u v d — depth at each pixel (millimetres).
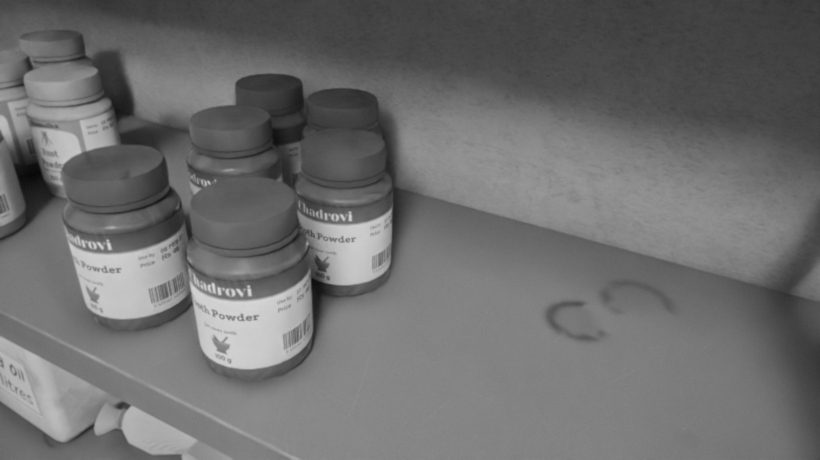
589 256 496
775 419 350
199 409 338
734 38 418
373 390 356
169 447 686
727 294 457
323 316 414
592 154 499
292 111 513
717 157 455
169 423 359
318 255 417
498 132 529
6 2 767
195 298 340
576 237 522
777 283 474
